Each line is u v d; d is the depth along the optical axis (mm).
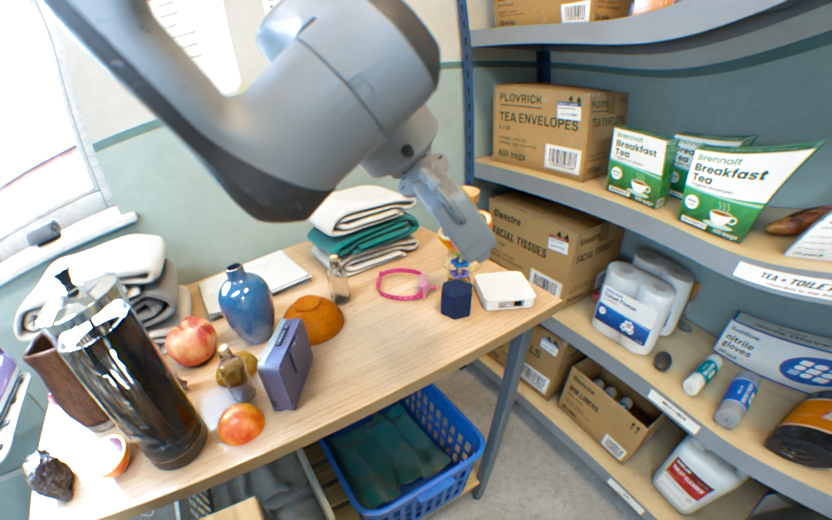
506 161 967
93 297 301
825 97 469
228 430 453
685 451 686
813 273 356
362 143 213
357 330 615
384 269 770
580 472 1071
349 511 1030
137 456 465
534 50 918
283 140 198
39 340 458
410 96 195
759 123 525
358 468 1089
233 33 643
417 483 1061
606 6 515
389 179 1000
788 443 453
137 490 418
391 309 647
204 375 589
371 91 185
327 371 547
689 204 514
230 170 205
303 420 477
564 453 1149
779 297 581
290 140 199
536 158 868
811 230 372
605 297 822
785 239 433
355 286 734
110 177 696
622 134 606
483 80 942
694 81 583
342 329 625
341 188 955
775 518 665
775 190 387
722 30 515
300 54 182
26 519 1040
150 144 700
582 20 546
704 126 602
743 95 529
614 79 767
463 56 853
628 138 596
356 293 711
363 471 1078
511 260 1113
